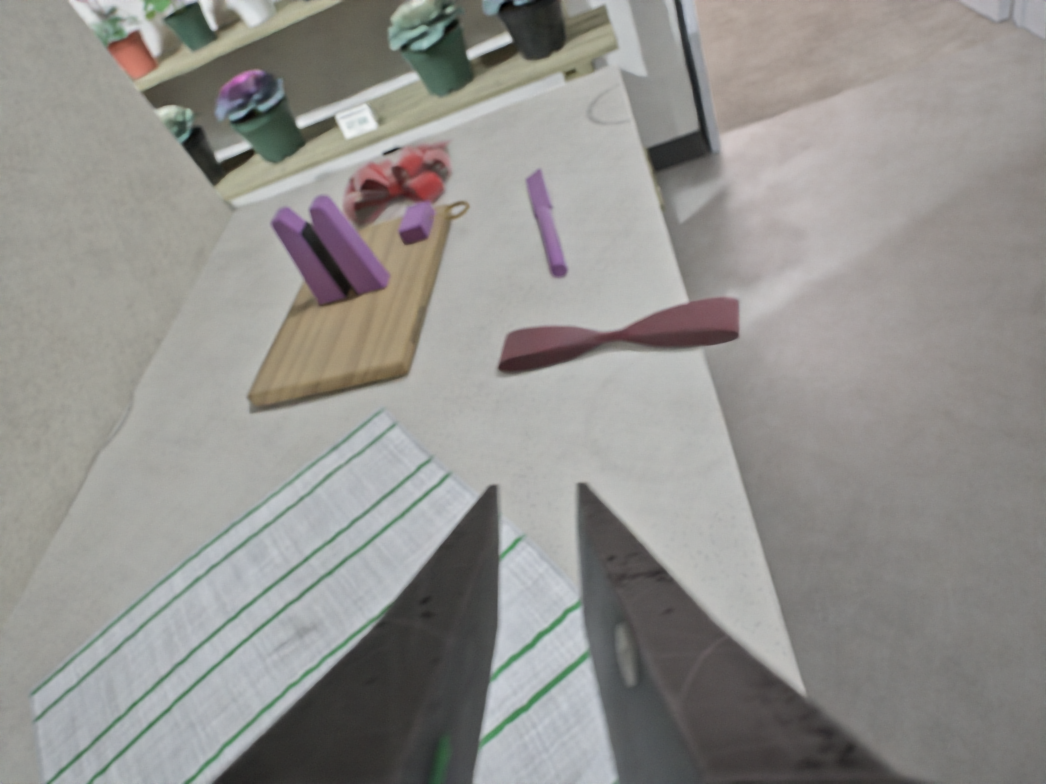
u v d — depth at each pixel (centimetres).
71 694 49.9
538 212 70.2
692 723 6.2
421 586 8.3
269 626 47.6
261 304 81.4
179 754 43.2
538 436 50.9
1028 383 138.7
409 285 68.1
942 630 114.3
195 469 63.5
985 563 118.9
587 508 10.1
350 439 58.3
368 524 50.8
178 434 68.6
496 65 174.4
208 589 52.2
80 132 81.4
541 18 158.1
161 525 59.7
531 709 37.2
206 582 52.8
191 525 58.2
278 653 45.8
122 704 47.5
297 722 6.3
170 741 44.1
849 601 122.6
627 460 46.5
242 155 199.2
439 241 73.1
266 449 61.7
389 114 178.0
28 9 78.9
